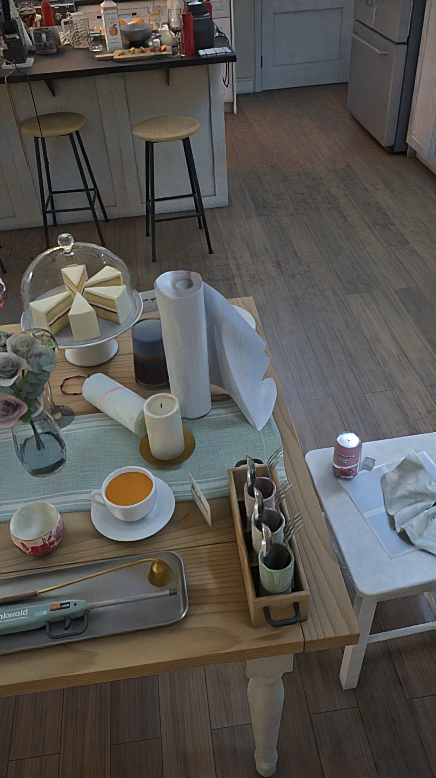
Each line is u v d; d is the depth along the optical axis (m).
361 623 1.351
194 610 0.940
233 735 1.496
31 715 1.559
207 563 1.002
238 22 5.305
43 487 1.147
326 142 4.571
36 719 1.551
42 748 1.498
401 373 2.496
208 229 3.589
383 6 3.930
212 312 1.172
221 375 1.292
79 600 0.934
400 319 2.785
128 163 3.566
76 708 1.566
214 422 1.254
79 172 3.574
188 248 3.424
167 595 0.945
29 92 3.267
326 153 4.401
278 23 5.362
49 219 3.727
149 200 3.404
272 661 1.001
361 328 2.750
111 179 3.624
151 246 3.468
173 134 2.927
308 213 3.673
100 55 3.031
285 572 0.845
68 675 0.876
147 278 3.198
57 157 3.504
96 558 1.022
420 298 2.906
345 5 5.323
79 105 3.339
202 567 0.997
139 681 1.609
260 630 0.910
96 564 0.998
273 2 5.242
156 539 1.044
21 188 3.584
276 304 2.939
